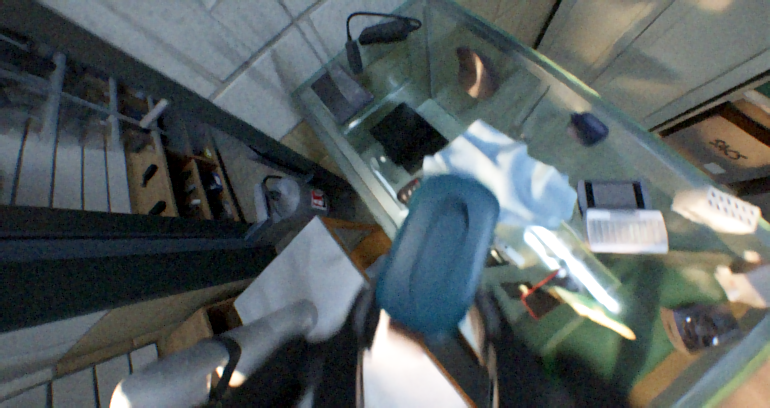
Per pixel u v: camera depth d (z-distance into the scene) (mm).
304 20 380
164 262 777
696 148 851
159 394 182
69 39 211
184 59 305
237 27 318
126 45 250
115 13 226
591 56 966
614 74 926
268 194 714
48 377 573
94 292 552
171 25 266
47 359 558
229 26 310
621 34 800
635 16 729
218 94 380
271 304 506
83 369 633
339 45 468
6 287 426
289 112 524
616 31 813
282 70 428
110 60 246
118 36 240
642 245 239
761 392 216
